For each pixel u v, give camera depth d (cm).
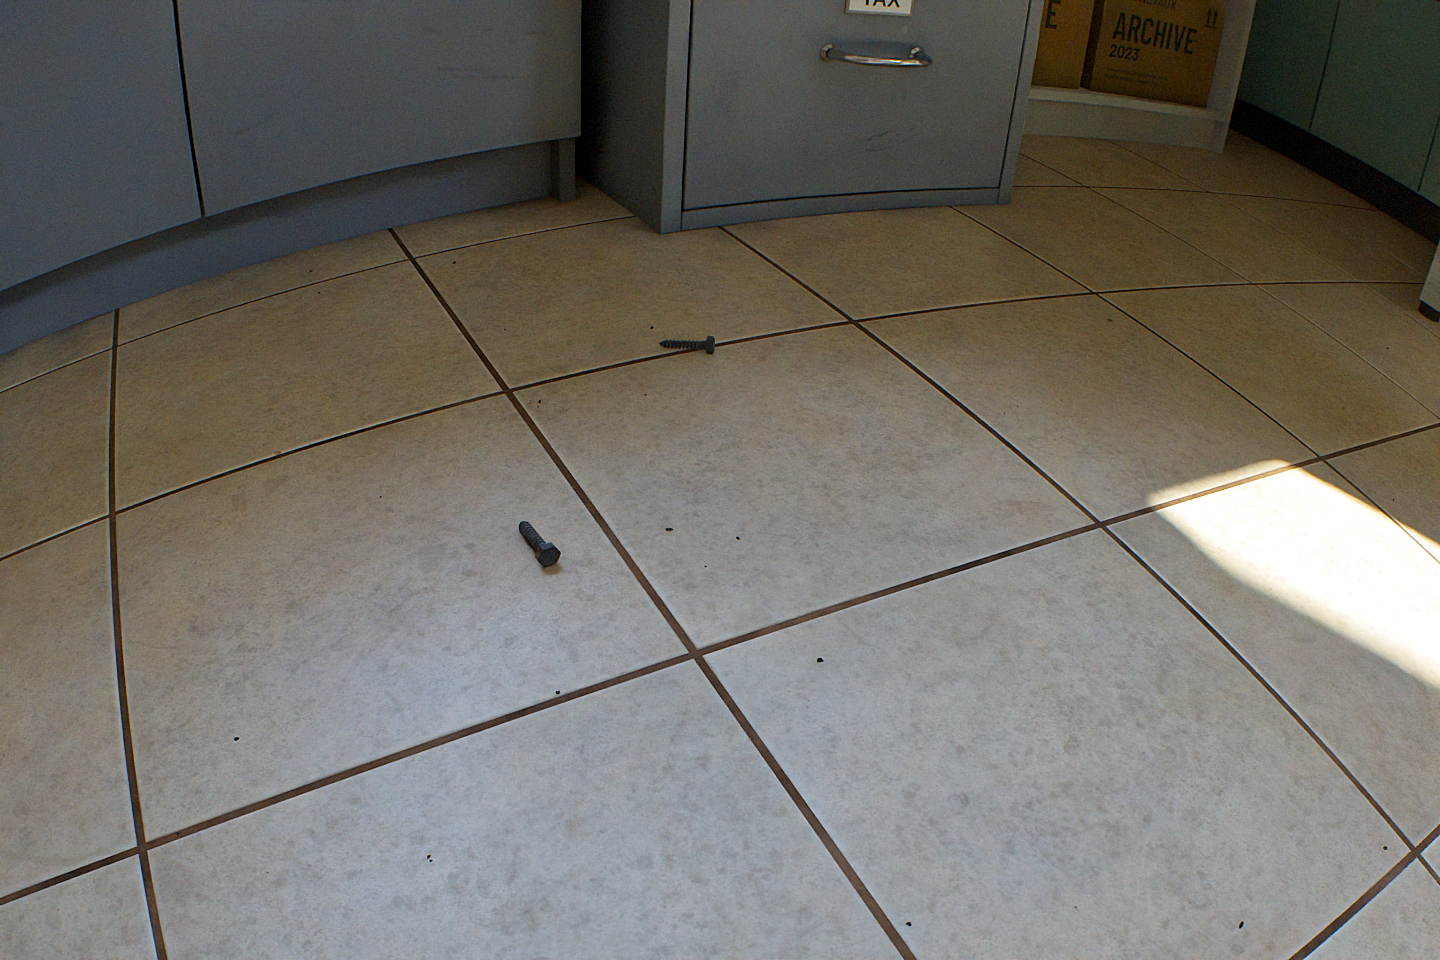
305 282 84.4
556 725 49.8
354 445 65.5
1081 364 79.1
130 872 42.4
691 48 77.6
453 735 49.2
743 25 77.6
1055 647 55.3
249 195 78.8
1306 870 45.7
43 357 77.1
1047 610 57.4
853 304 82.8
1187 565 61.5
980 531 61.9
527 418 68.1
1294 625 58.4
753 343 76.7
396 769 47.5
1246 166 147.8
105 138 66.6
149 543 58.2
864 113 90.2
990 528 62.2
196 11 62.4
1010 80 93.4
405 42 75.0
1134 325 86.3
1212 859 46.1
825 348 76.9
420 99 80.2
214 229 83.0
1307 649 56.9
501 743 48.9
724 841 45.8
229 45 66.6
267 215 85.0
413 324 77.7
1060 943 42.9
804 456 66.2
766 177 91.7
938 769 49.1
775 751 49.4
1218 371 81.9
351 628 53.6
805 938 42.7
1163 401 76.3
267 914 41.7
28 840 42.9
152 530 59.1
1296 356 87.6
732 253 89.1
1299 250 115.0
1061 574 59.7
